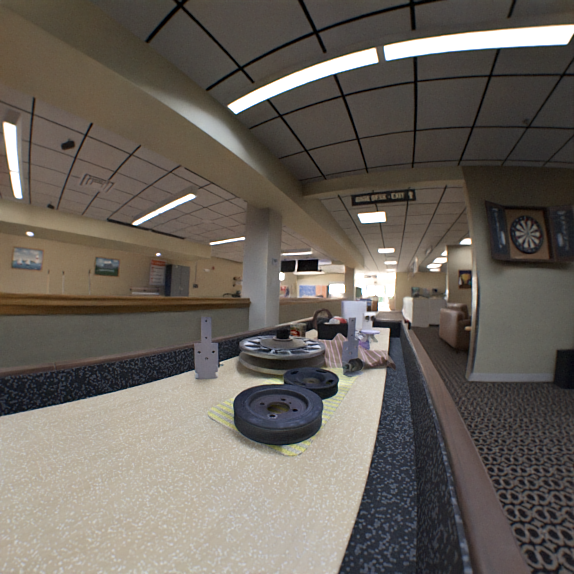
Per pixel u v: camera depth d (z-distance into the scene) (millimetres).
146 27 636
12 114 770
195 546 102
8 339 701
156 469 188
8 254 2820
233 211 4116
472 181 1839
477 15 423
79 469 143
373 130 1693
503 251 1583
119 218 4072
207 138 1430
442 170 2021
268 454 251
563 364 1101
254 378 544
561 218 1192
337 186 2711
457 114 1206
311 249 7369
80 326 1158
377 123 1587
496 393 1389
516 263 1596
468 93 960
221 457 236
